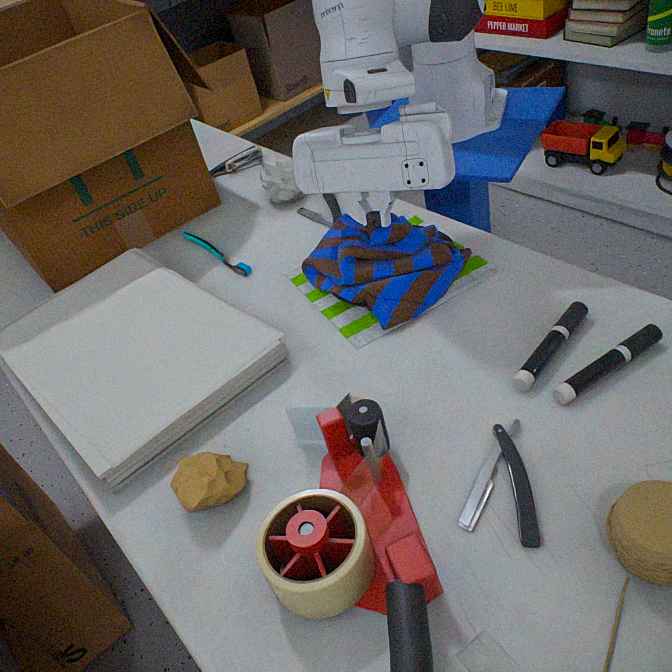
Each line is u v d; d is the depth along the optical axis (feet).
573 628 1.605
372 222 2.629
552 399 2.138
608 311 2.381
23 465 5.964
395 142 2.412
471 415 2.160
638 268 6.130
